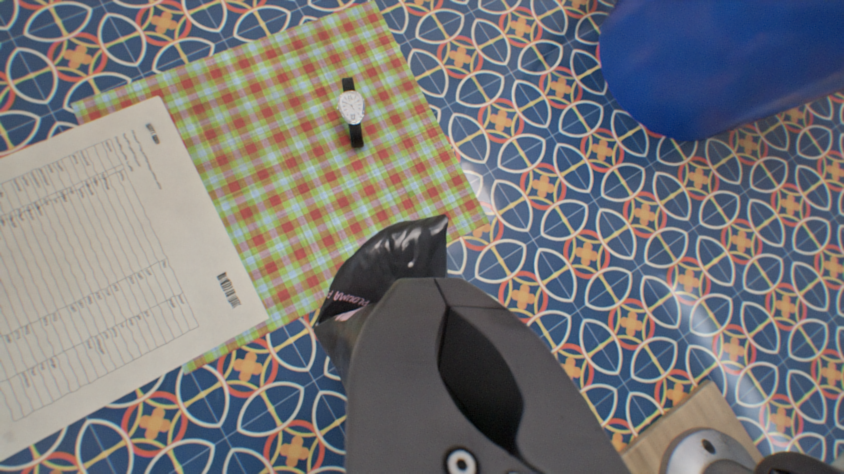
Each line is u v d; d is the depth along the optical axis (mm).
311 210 354
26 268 316
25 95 340
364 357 97
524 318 366
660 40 339
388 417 82
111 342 315
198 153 349
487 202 381
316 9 391
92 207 329
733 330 393
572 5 434
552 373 98
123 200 333
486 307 126
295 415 325
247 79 367
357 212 359
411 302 127
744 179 426
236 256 338
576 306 375
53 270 319
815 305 411
